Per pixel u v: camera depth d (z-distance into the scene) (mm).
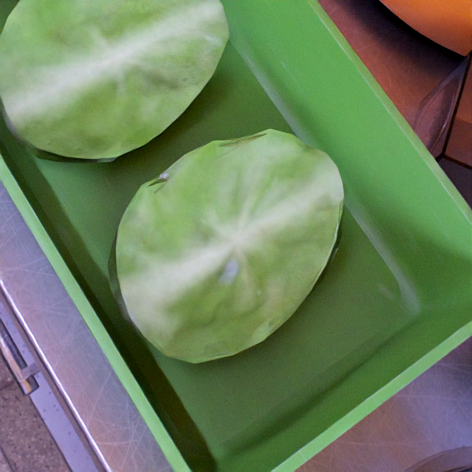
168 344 465
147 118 519
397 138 498
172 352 462
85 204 521
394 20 620
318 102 546
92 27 527
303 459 413
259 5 555
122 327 497
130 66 531
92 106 514
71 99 514
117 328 496
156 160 541
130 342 495
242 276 487
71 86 517
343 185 556
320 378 507
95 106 513
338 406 446
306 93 553
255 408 494
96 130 508
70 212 517
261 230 506
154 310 470
